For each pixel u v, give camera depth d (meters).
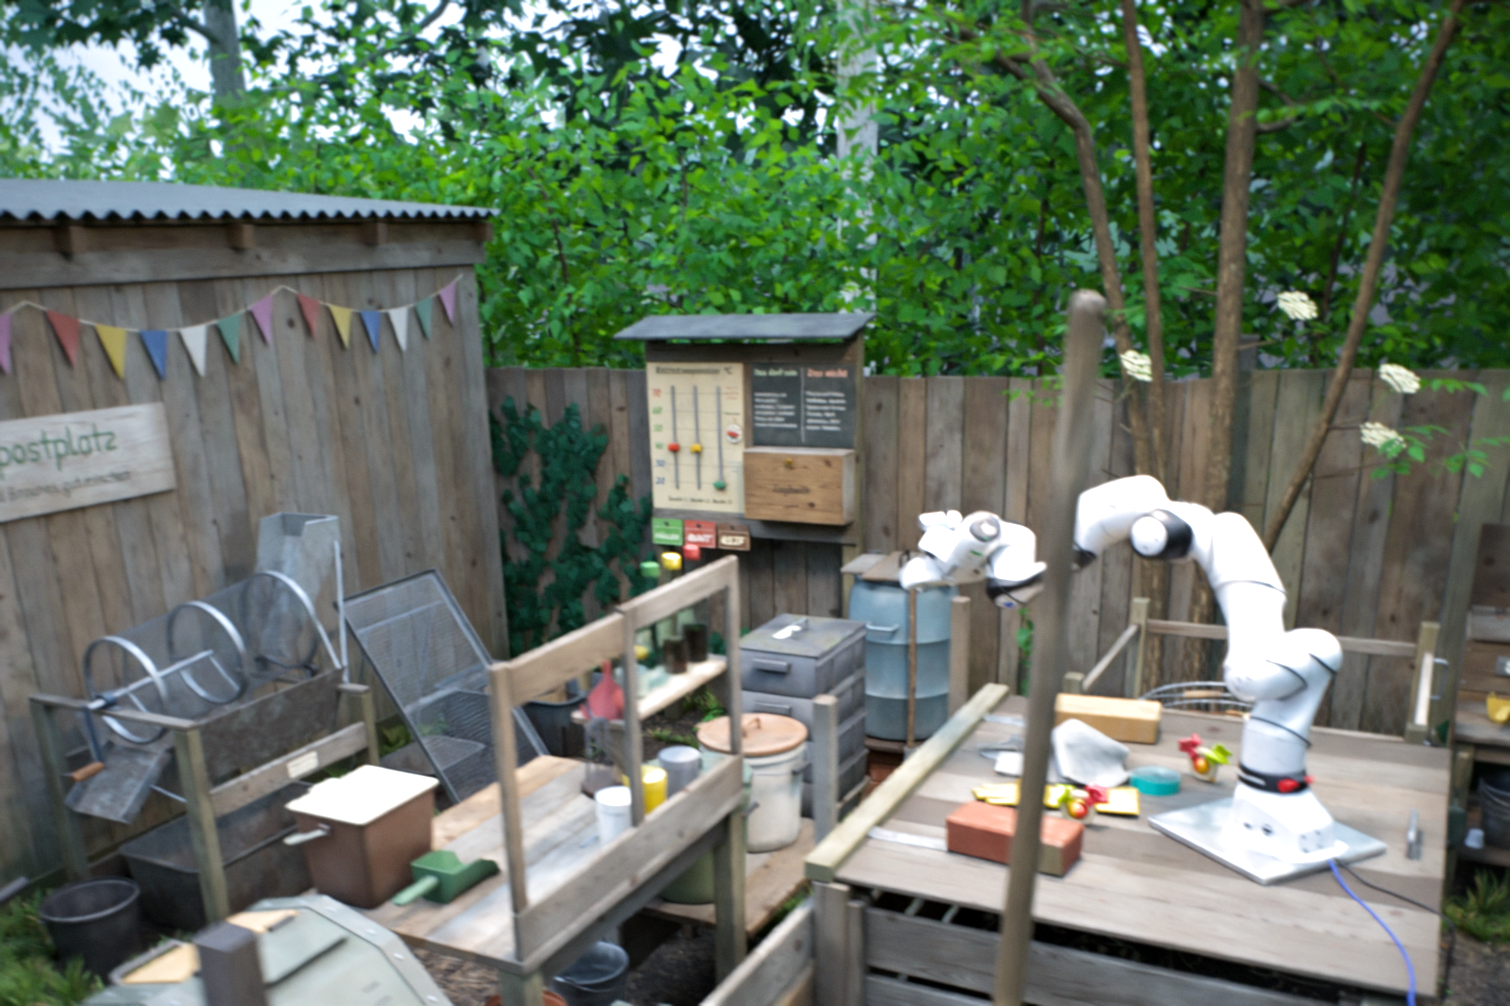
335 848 2.663
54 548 4.405
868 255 5.895
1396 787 2.794
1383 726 4.923
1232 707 5.167
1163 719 3.231
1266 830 2.500
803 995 2.574
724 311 6.196
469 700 5.933
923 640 4.632
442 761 5.799
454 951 2.544
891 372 5.660
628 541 6.244
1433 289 4.854
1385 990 2.081
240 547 5.091
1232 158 4.294
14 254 4.137
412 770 5.438
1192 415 4.901
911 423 5.435
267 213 4.869
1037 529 5.322
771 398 5.458
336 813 2.634
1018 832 1.524
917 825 2.709
